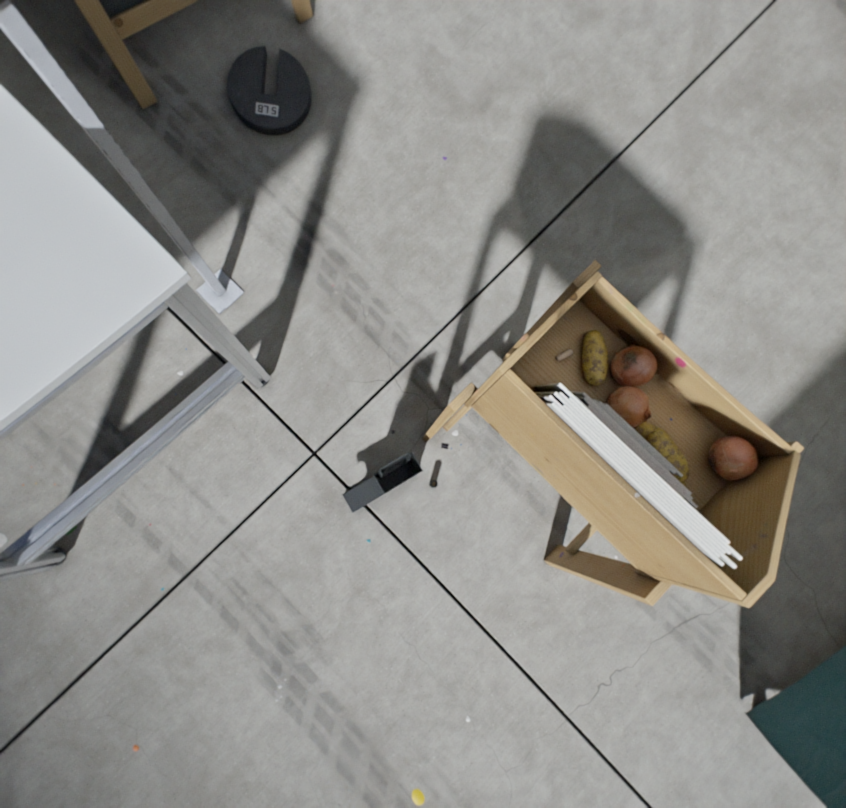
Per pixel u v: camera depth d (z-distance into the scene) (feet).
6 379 2.876
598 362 3.709
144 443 4.750
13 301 2.921
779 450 3.522
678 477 3.607
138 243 2.987
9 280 2.932
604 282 3.556
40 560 4.896
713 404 3.642
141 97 5.731
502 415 3.381
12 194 2.983
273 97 5.801
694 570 2.904
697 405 3.780
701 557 2.758
